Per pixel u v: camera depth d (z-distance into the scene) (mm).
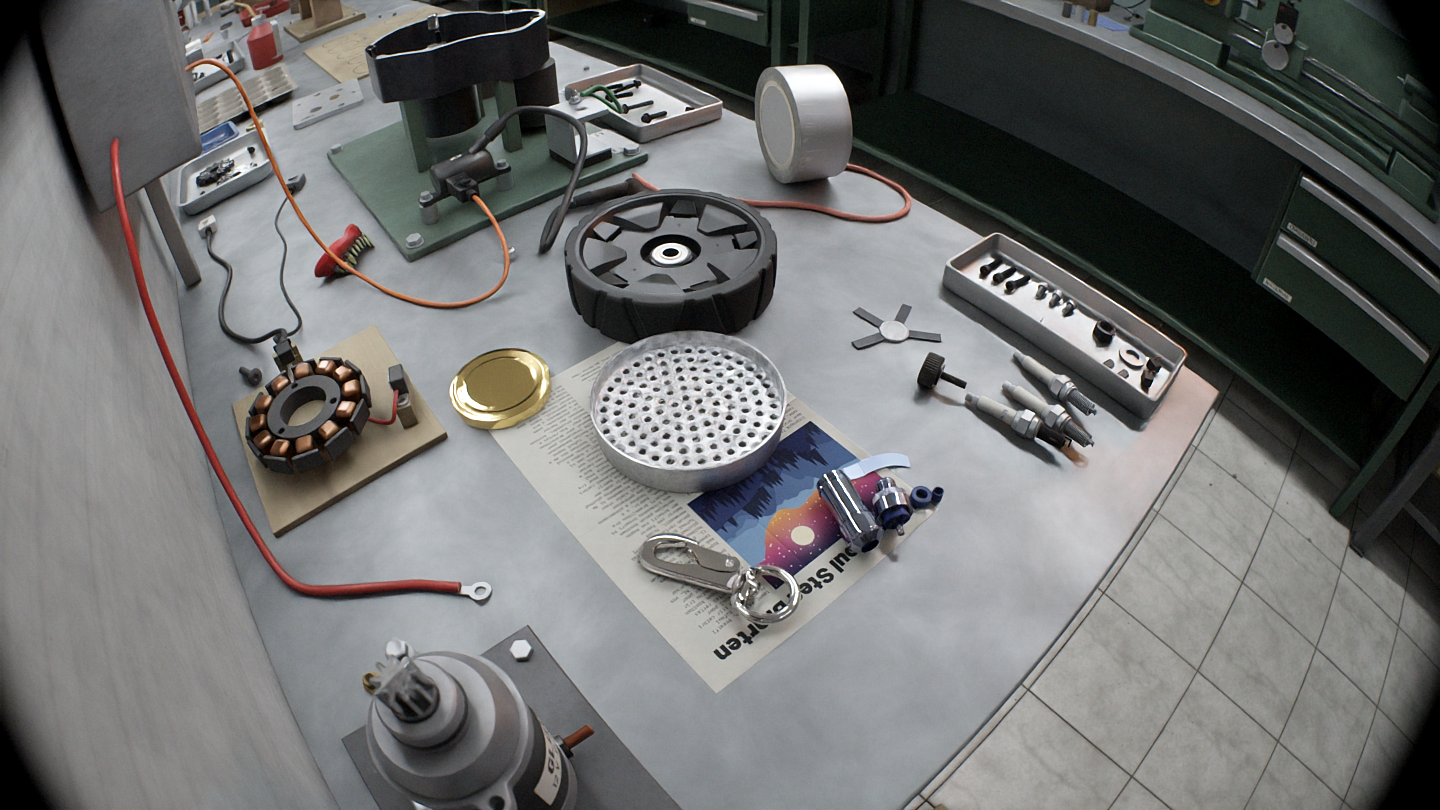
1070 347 472
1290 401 1445
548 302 537
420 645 340
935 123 2454
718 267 507
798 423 449
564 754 274
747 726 315
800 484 416
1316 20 1167
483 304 537
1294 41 1102
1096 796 1003
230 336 521
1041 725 1122
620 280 501
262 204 689
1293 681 1081
